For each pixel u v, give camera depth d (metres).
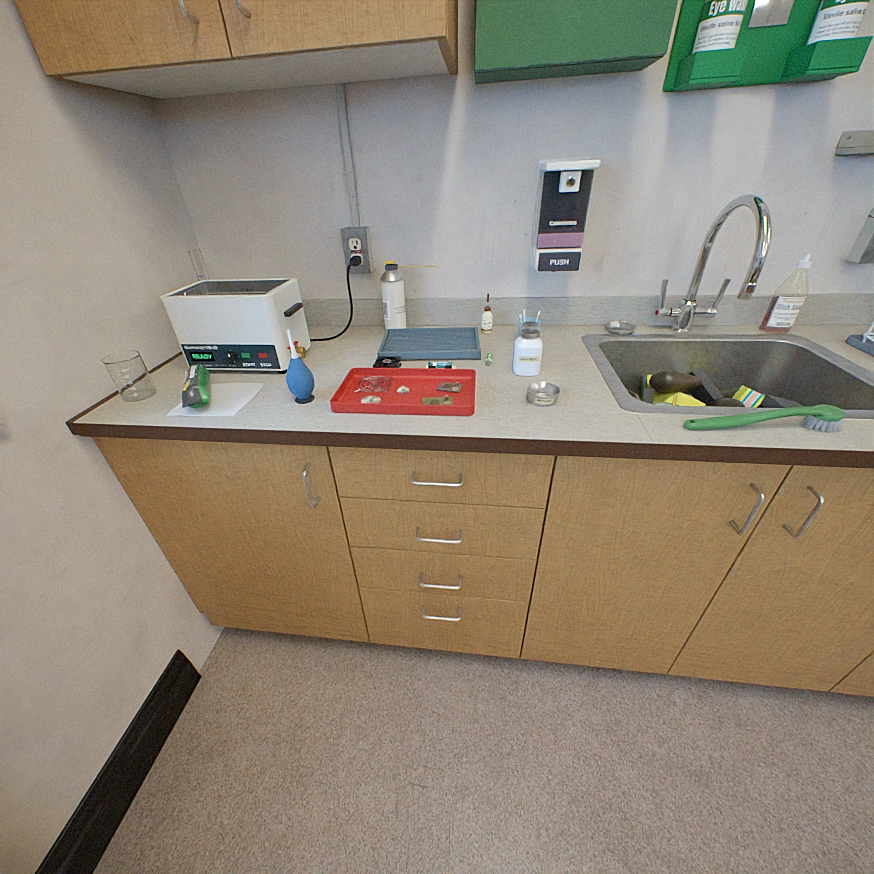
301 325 1.021
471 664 1.248
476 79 0.862
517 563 0.929
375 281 1.190
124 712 0.995
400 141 0.991
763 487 0.726
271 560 1.048
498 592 0.998
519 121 0.939
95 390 0.890
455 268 1.140
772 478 0.713
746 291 0.820
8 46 0.706
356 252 1.106
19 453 0.746
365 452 0.802
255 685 1.226
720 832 0.915
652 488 0.759
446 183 1.028
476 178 1.013
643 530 0.821
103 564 0.924
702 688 1.163
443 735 1.095
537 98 0.912
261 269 1.214
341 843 0.928
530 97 0.913
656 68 0.860
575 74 0.866
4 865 0.745
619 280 1.102
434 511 0.869
